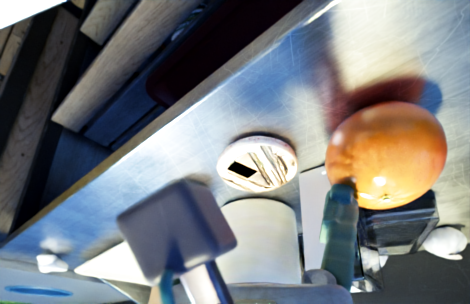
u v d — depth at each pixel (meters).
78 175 0.848
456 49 0.174
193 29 0.509
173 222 0.075
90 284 0.829
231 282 0.316
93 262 0.585
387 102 0.196
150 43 0.556
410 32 0.165
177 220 0.075
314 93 0.207
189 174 0.310
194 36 0.506
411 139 0.179
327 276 0.153
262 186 0.299
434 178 0.193
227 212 0.356
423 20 0.159
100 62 0.596
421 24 0.161
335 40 0.170
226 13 0.469
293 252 0.341
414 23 0.161
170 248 0.076
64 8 0.961
